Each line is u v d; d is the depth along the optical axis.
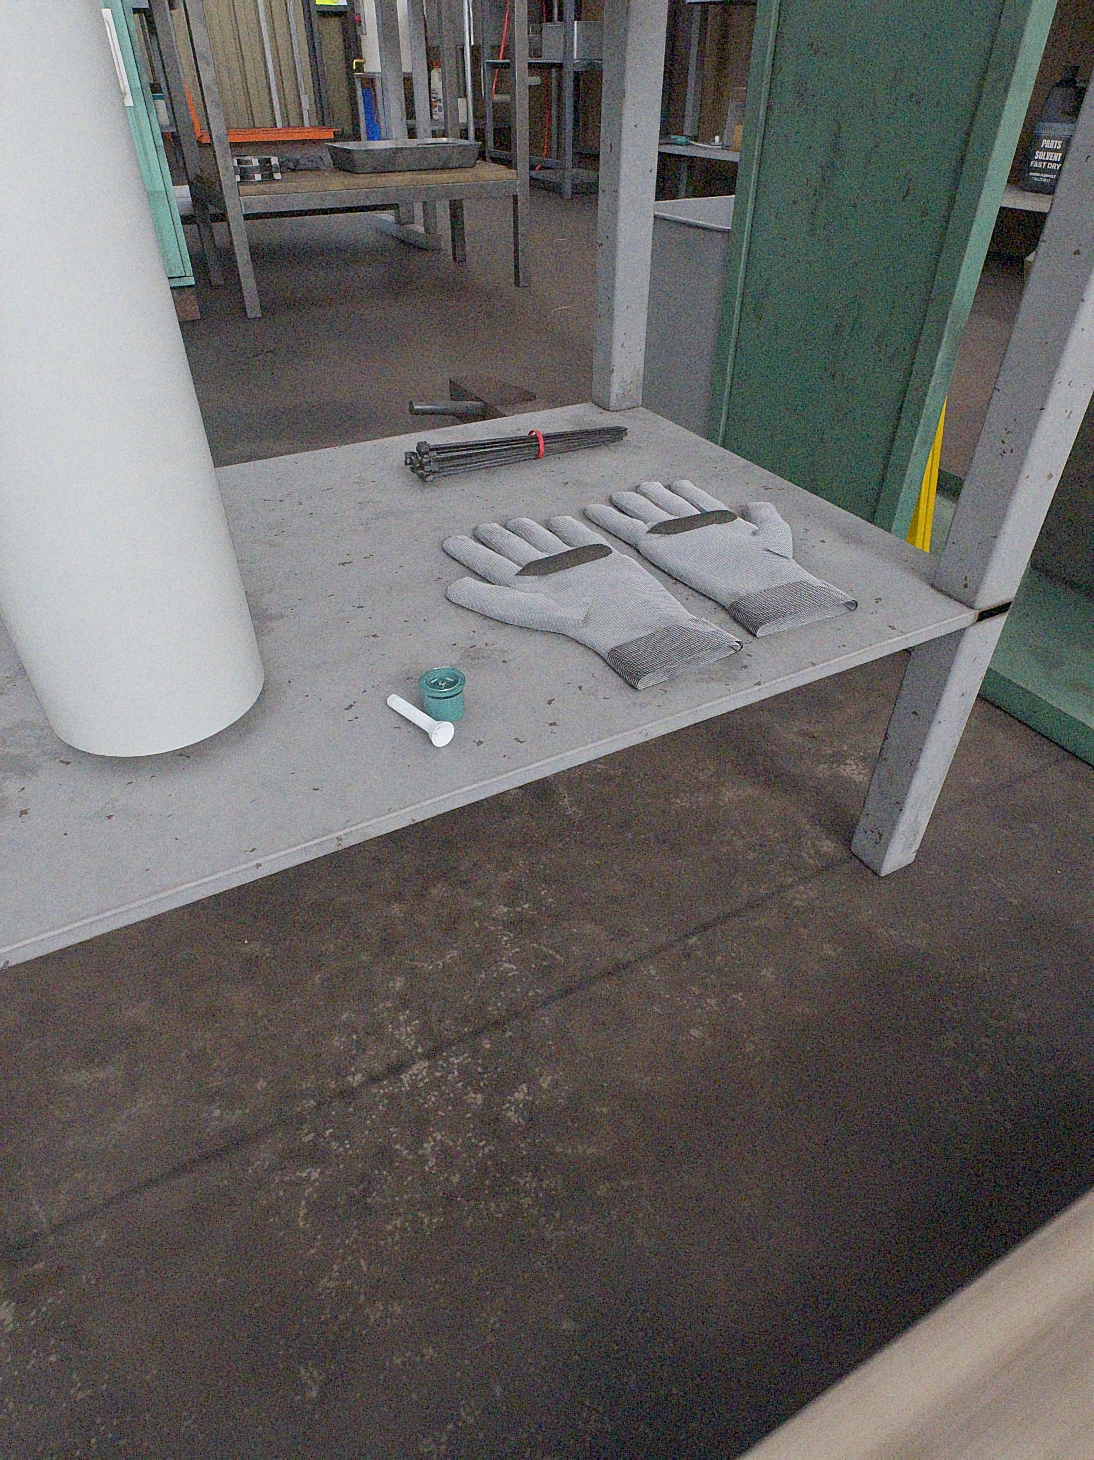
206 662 0.423
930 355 0.863
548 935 0.683
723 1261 0.498
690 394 1.271
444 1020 0.623
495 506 0.700
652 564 0.619
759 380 1.098
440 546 0.642
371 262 2.929
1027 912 0.700
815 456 1.052
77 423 0.336
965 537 0.557
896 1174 0.536
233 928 0.689
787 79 0.927
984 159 0.759
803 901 0.710
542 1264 0.497
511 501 0.707
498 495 0.717
